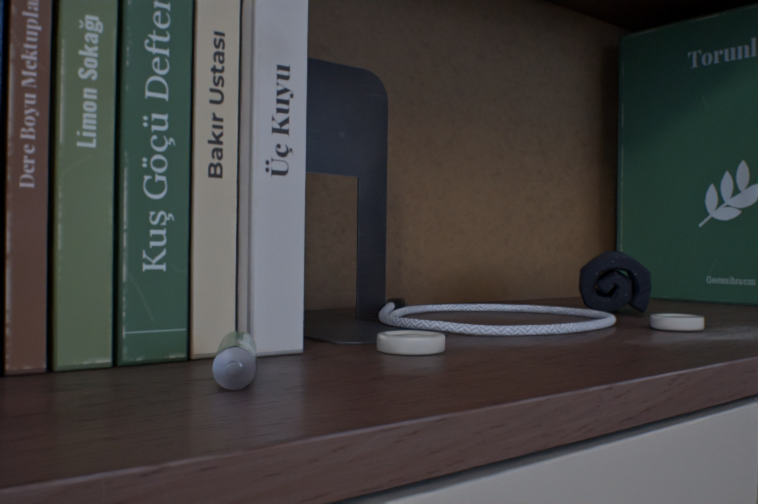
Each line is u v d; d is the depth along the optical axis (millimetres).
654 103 738
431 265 642
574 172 765
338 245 580
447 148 651
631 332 429
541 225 733
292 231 321
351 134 468
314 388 245
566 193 757
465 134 665
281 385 250
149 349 287
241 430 187
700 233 699
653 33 739
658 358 323
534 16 723
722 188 682
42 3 259
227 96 310
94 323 273
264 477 172
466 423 214
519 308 562
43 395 225
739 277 669
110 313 277
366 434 191
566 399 243
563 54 752
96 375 262
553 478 241
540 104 730
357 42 588
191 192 302
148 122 286
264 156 312
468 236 669
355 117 470
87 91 270
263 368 284
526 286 720
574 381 264
